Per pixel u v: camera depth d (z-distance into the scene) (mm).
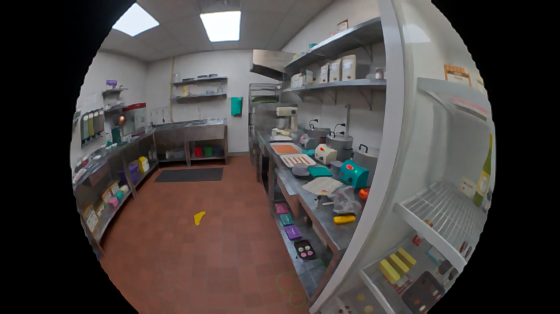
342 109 1420
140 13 512
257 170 2666
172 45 1985
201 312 595
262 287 962
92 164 717
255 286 965
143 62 2162
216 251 1275
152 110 2886
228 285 931
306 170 947
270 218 1860
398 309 314
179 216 1649
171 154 3154
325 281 566
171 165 3111
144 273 692
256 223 1756
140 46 1383
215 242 1387
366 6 729
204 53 2860
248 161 3606
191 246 1256
